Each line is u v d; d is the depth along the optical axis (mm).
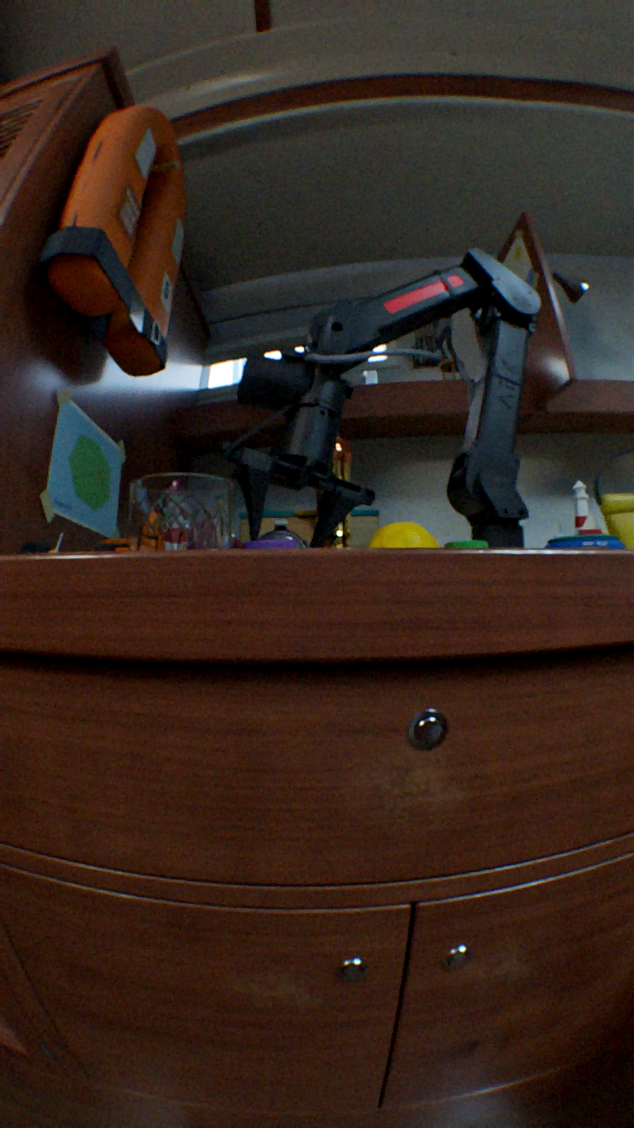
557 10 274
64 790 256
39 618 249
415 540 323
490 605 252
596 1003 249
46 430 447
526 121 567
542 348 717
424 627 251
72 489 520
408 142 702
